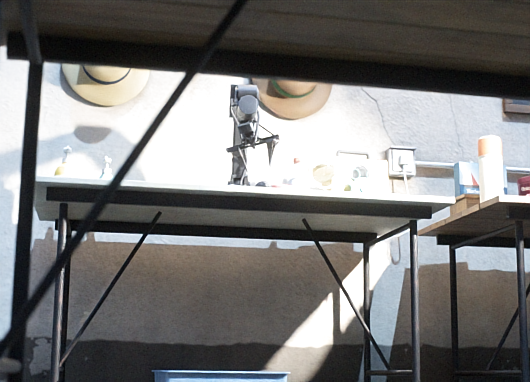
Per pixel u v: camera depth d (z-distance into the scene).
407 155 3.331
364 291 3.131
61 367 2.670
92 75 3.131
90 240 3.100
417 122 3.449
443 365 3.275
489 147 2.983
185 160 3.227
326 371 3.180
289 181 3.096
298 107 3.320
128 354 3.049
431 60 1.442
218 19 1.284
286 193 2.549
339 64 1.440
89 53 1.357
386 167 3.113
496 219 2.909
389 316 3.269
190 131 3.253
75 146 3.154
